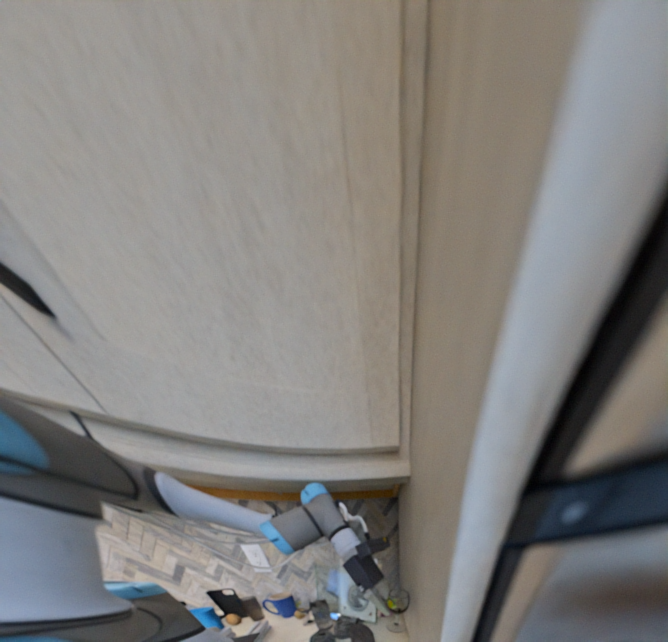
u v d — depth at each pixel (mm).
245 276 256
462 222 140
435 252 190
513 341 90
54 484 210
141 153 242
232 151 238
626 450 75
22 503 205
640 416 74
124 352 278
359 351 270
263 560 689
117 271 263
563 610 110
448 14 183
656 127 81
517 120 99
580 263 86
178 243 253
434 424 178
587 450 85
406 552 453
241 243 250
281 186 240
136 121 238
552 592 103
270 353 273
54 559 224
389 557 702
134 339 279
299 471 316
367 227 240
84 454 226
